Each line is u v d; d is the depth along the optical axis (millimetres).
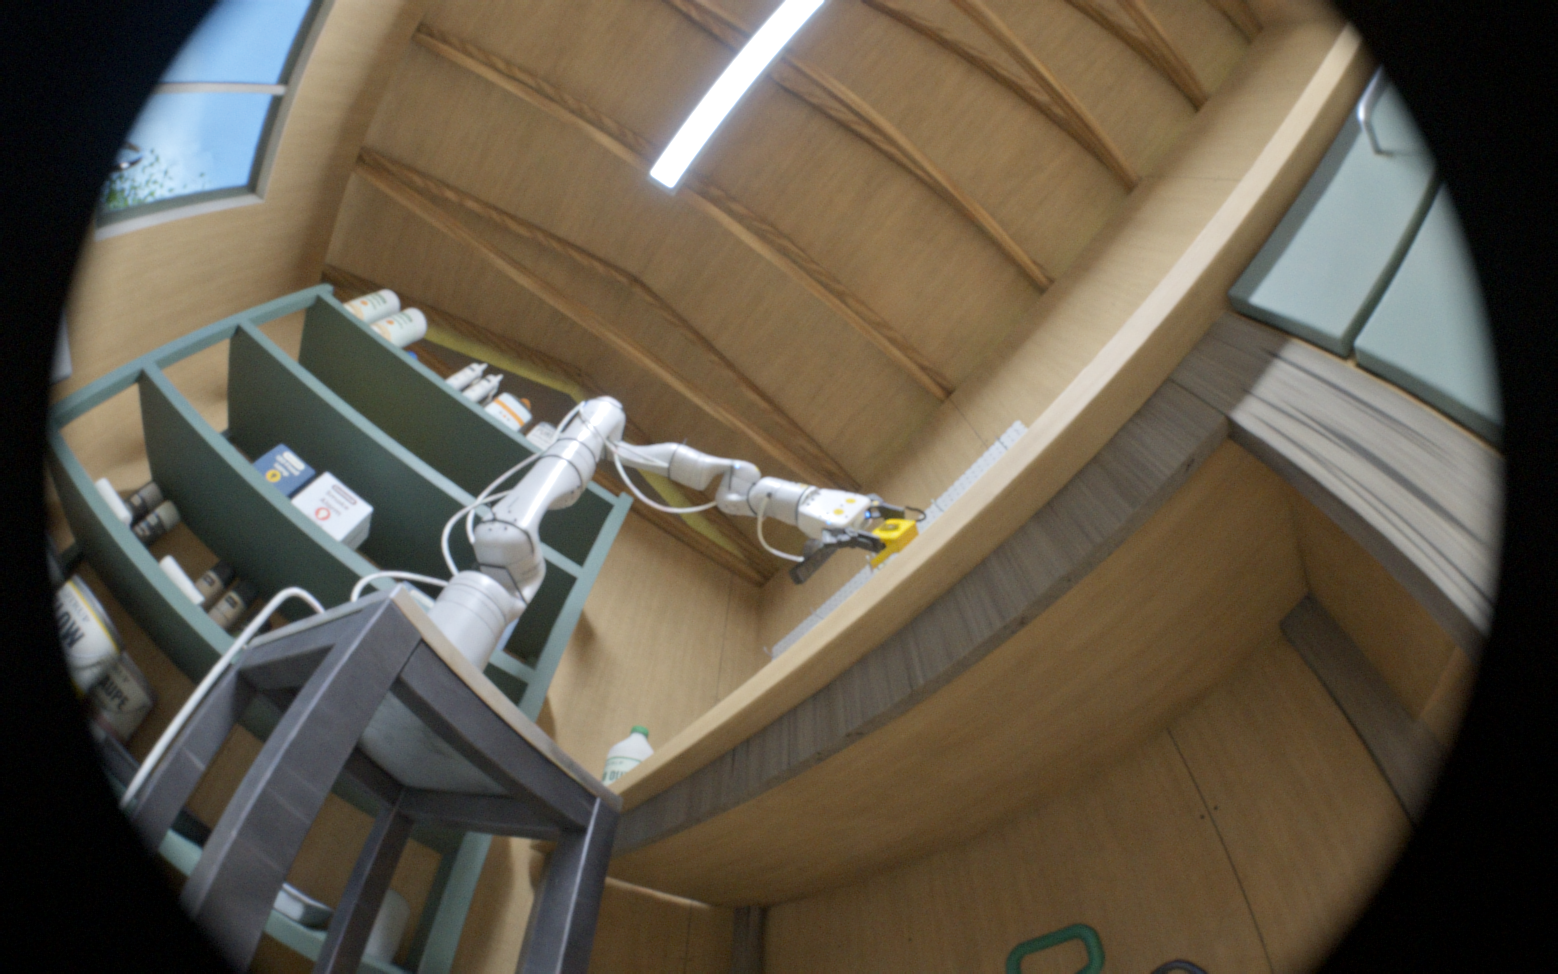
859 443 2133
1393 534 119
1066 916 510
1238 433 248
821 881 867
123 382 447
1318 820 290
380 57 1040
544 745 349
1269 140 806
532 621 1202
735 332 2206
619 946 832
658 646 1681
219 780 482
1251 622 461
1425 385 108
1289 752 384
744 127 1937
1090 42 1324
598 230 2070
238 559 744
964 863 730
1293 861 287
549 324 2302
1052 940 325
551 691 1281
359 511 855
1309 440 184
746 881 874
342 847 607
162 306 745
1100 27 1280
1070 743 571
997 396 1550
